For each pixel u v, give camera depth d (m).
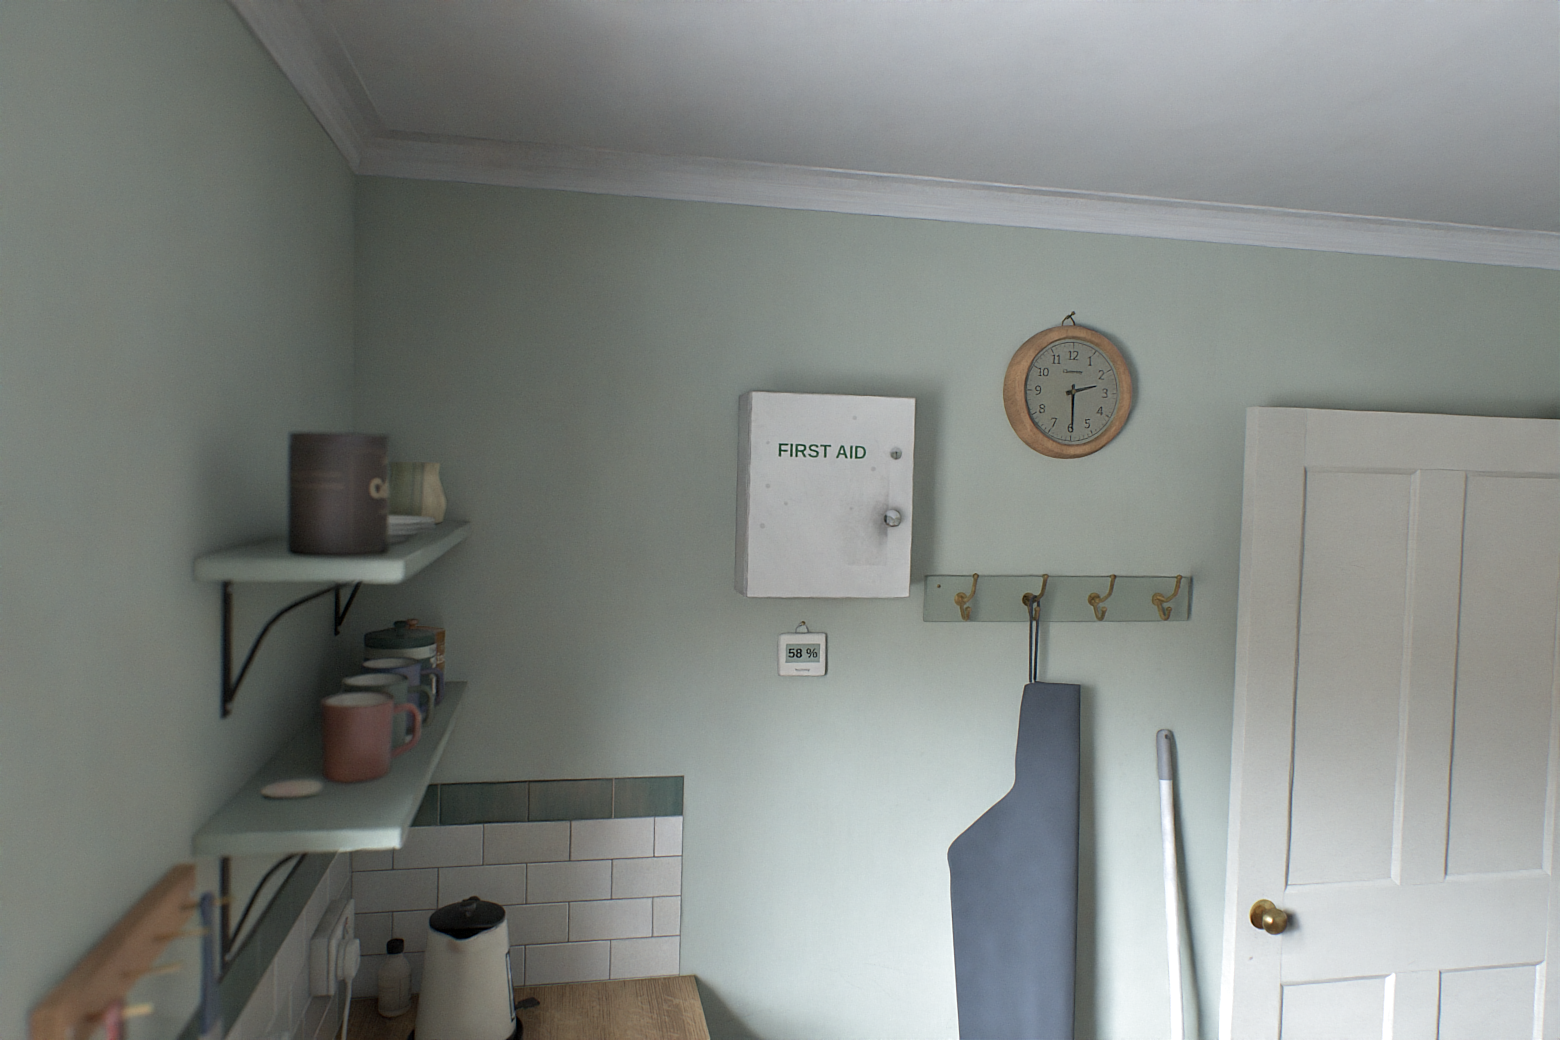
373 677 1.415
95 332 0.816
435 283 1.812
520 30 1.320
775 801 1.976
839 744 1.997
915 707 2.025
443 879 1.850
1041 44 1.320
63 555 0.771
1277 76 1.403
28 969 0.732
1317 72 1.386
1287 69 1.378
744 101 1.553
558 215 1.849
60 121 0.754
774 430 1.812
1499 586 2.138
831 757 1.994
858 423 1.842
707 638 1.936
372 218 1.787
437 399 1.821
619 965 1.921
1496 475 2.119
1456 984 2.159
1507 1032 2.190
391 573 1.077
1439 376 2.234
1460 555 2.108
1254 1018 2.054
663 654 1.920
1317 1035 2.096
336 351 1.660
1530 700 2.166
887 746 2.016
